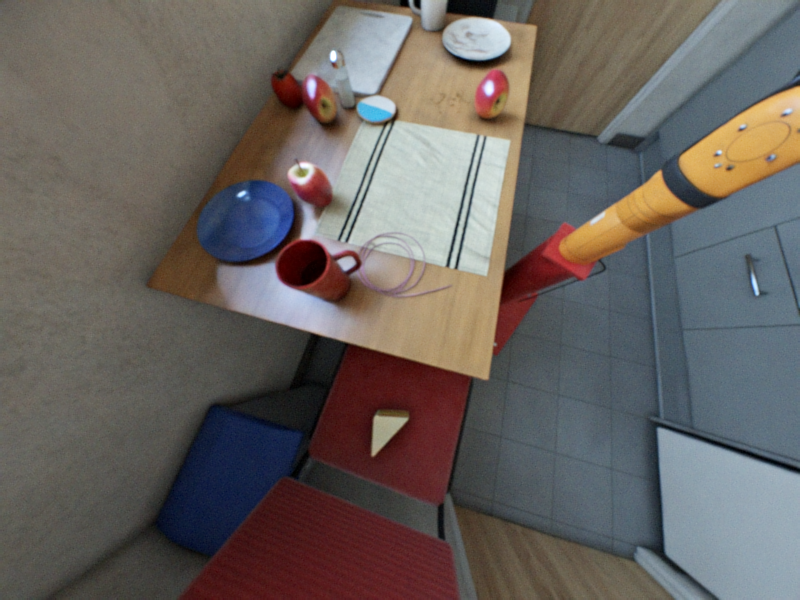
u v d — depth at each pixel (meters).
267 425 0.498
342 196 0.378
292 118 0.438
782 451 0.593
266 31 0.443
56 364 0.281
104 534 0.379
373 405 0.526
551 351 1.014
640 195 0.320
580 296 1.093
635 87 1.144
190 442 0.503
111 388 0.341
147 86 0.300
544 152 1.383
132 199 0.313
